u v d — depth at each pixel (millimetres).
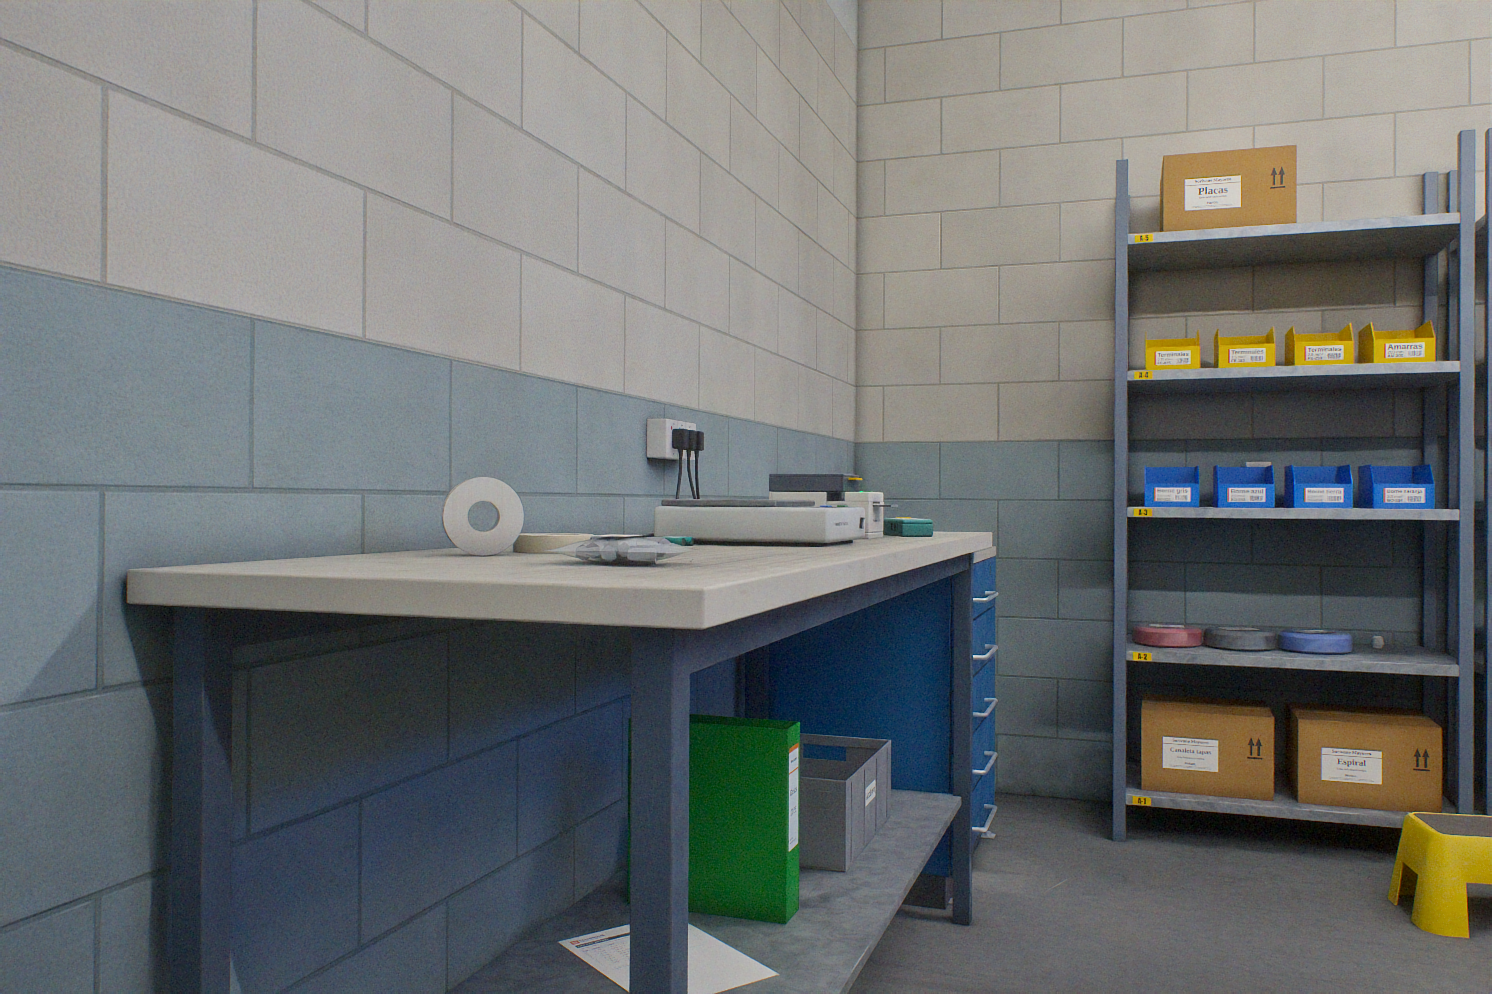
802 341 3448
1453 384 3416
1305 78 3621
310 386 1415
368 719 1523
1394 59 3541
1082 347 3835
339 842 1469
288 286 1378
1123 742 3357
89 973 1121
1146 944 2579
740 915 1900
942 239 3989
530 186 1919
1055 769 3855
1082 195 3838
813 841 2158
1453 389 3451
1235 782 3318
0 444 1032
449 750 1702
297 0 1391
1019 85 3908
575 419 2074
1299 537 3618
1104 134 3817
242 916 1311
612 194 2215
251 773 1324
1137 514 3350
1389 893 2885
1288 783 3475
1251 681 3661
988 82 3941
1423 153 3514
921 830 2416
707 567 1234
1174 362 3356
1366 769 3209
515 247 1874
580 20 2087
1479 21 3468
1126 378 3361
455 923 1718
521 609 1002
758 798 1891
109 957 1143
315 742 1426
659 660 992
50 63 1077
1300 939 2614
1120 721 3360
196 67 1243
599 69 2160
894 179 4045
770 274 3151
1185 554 3727
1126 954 2521
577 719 2086
